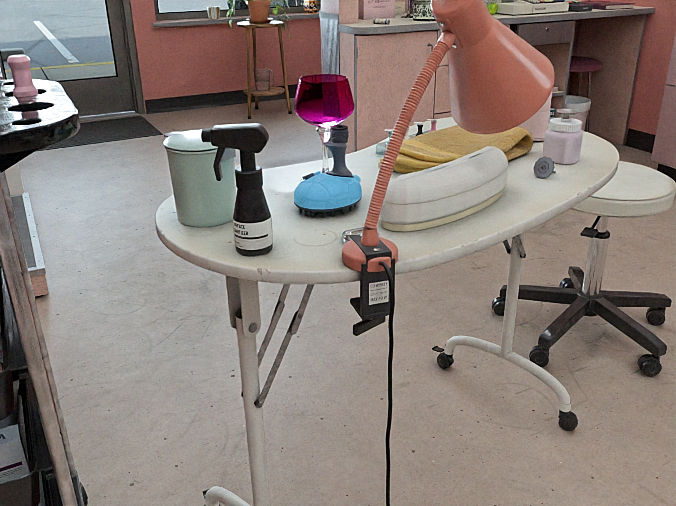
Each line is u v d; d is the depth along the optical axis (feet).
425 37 9.597
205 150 3.197
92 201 10.048
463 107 2.889
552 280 7.484
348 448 4.999
